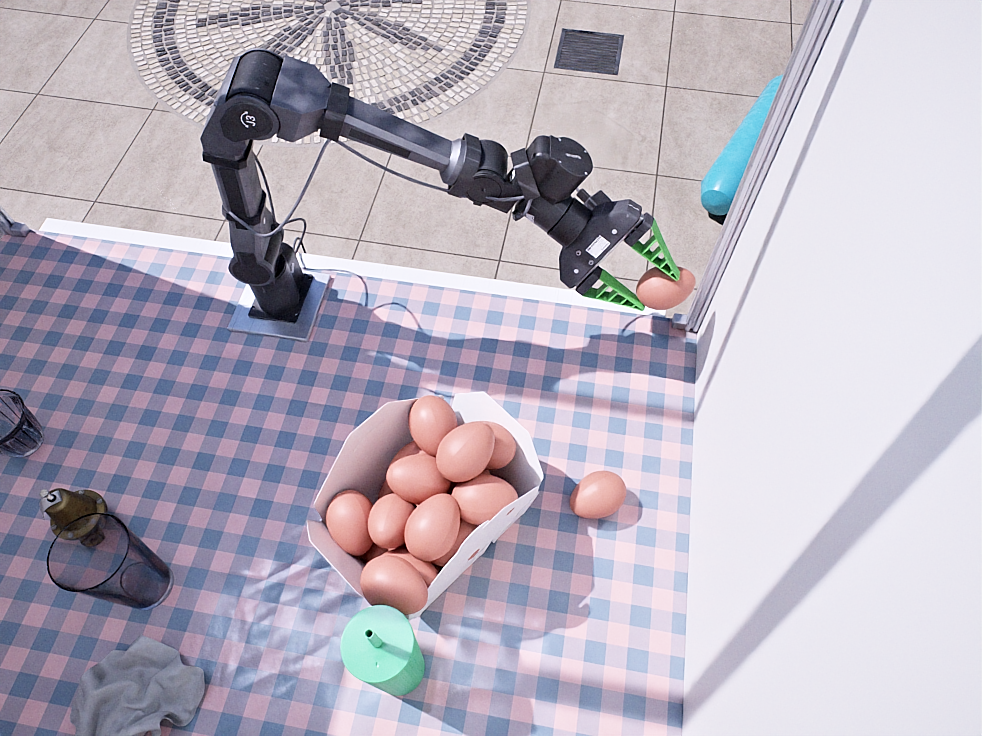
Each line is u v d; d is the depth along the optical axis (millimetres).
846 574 457
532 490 855
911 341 417
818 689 474
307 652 878
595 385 1062
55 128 2526
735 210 876
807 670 497
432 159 835
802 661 508
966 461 345
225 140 800
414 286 1158
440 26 2794
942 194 407
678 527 952
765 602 605
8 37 2788
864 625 423
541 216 894
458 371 1077
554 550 938
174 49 2742
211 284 1165
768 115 768
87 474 999
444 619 895
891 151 485
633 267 2187
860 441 465
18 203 2348
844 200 559
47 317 1135
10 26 2822
